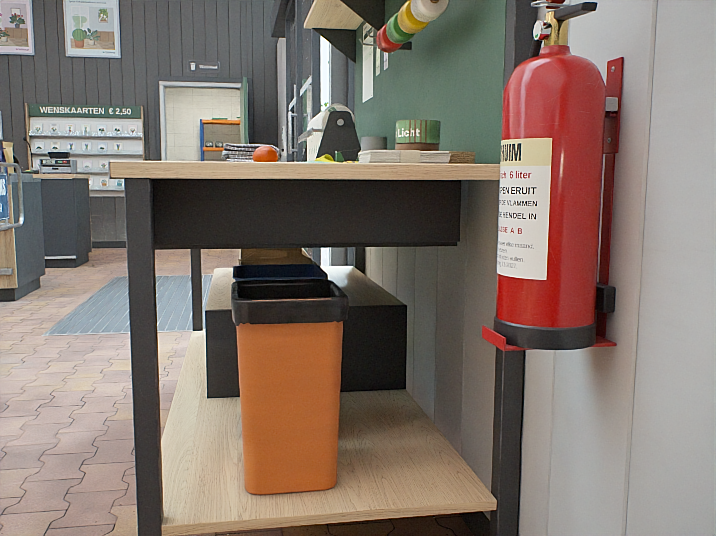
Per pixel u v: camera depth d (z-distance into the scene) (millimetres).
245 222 1498
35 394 2811
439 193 1563
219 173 1230
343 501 1403
